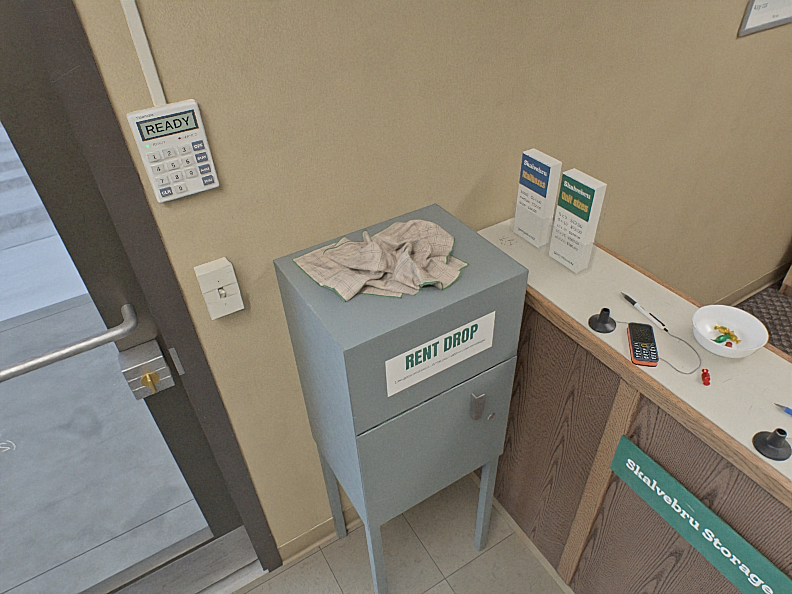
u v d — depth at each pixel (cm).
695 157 181.2
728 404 96.1
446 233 117.3
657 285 122.4
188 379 119.8
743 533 98.2
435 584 175.7
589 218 116.8
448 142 123.2
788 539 90.3
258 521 162.0
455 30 108.7
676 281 225.6
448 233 117.5
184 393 128.7
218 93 91.8
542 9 116.9
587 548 146.7
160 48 83.8
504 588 173.9
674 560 117.4
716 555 103.4
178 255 103.8
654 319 112.5
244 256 111.5
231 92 92.8
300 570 181.0
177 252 103.4
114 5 77.9
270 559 176.7
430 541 186.7
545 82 128.7
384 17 99.7
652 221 189.1
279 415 143.1
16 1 75.8
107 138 85.8
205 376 121.9
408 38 104.4
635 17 132.5
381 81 106.3
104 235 99.3
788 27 168.6
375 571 148.9
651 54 142.6
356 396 102.0
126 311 107.0
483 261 111.8
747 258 252.1
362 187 117.6
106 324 108.9
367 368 99.2
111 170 88.6
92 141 84.9
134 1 77.9
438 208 129.0
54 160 88.7
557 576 172.4
